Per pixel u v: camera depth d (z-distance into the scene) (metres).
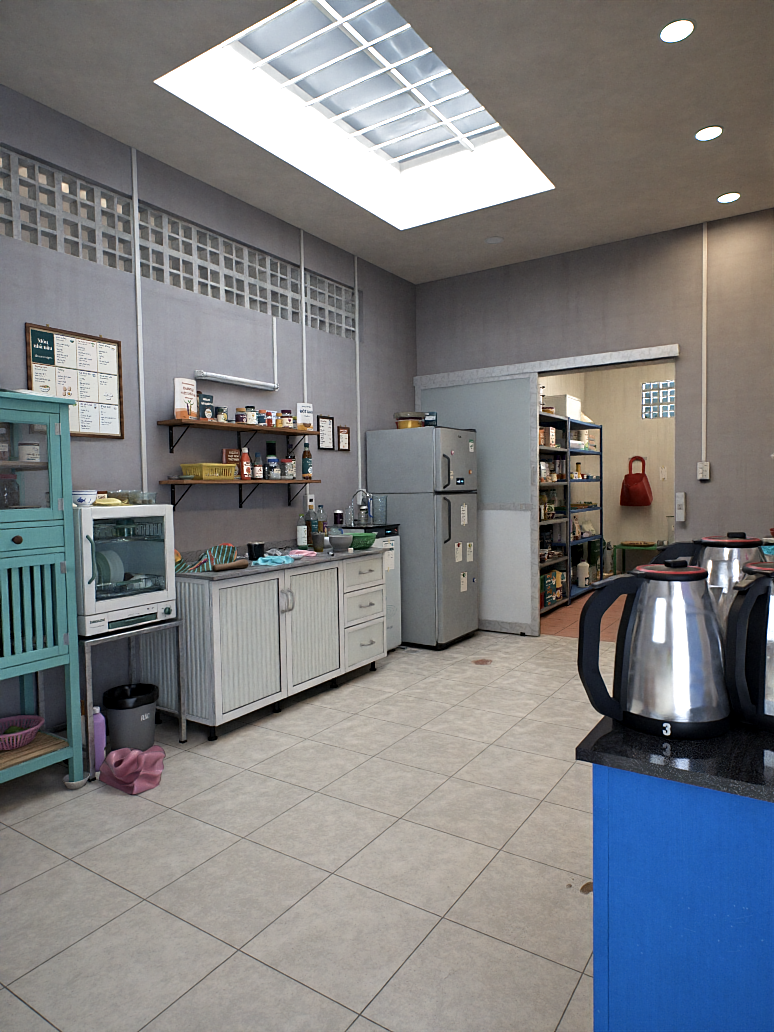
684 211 4.250
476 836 2.263
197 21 2.450
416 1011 1.514
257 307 4.154
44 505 2.981
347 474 4.902
